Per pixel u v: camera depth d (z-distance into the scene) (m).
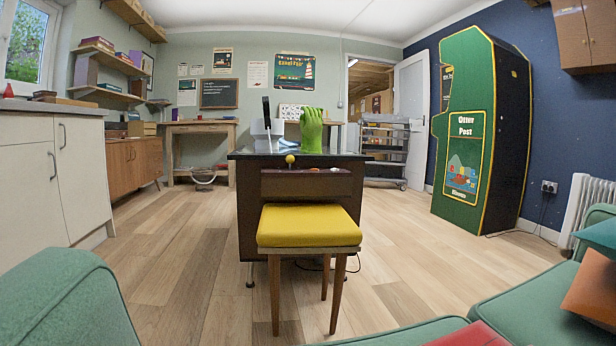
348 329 0.803
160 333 0.700
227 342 0.716
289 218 0.765
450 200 1.924
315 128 1.020
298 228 0.684
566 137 1.195
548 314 0.251
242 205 0.969
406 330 0.327
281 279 1.152
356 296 1.011
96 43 1.394
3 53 0.745
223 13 2.685
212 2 2.366
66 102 0.922
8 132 0.544
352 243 0.668
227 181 3.536
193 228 1.732
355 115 7.562
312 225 0.709
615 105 0.731
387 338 0.304
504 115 1.426
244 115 3.411
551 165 1.356
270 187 0.855
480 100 1.523
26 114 0.636
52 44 1.194
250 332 0.778
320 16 2.826
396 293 1.012
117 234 1.472
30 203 0.681
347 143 4.533
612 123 0.777
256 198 0.972
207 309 0.883
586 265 0.275
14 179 0.590
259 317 0.866
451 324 0.311
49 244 0.780
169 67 3.098
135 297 0.871
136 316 0.757
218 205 2.347
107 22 1.707
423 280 1.097
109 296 0.198
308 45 3.350
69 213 0.959
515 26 1.484
